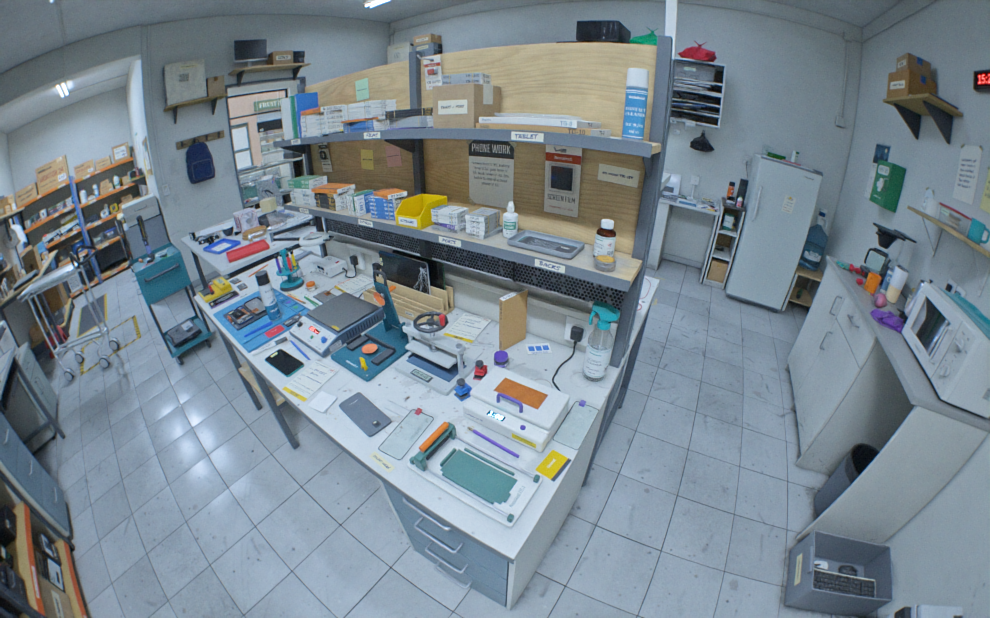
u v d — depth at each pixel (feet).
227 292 4.419
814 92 7.107
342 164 4.144
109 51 4.198
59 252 7.986
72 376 5.074
